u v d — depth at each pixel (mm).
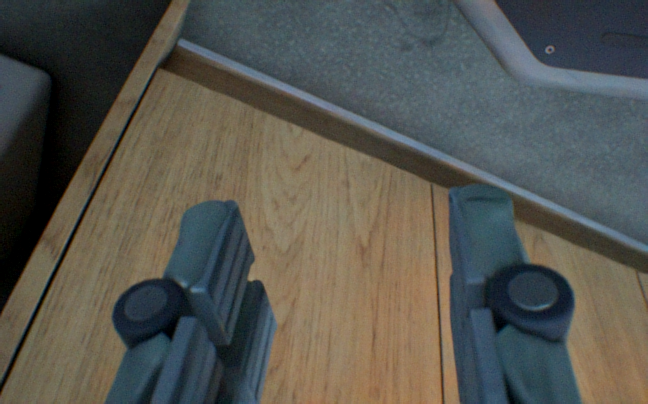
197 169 544
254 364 141
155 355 103
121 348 406
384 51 746
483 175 873
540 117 799
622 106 772
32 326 387
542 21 420
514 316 98
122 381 102
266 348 152
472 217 117
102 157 503
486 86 770
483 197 121
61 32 762
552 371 92
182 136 561
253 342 140
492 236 113
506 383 91
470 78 764
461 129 826
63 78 818
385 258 581
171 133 557
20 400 354
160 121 561
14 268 992
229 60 773
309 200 584
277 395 438
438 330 558
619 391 612
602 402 590
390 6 700
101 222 463
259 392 143
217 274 120
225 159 568
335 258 551
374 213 615
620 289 736
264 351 151
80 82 821
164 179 519
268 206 555
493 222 116
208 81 730
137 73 588
